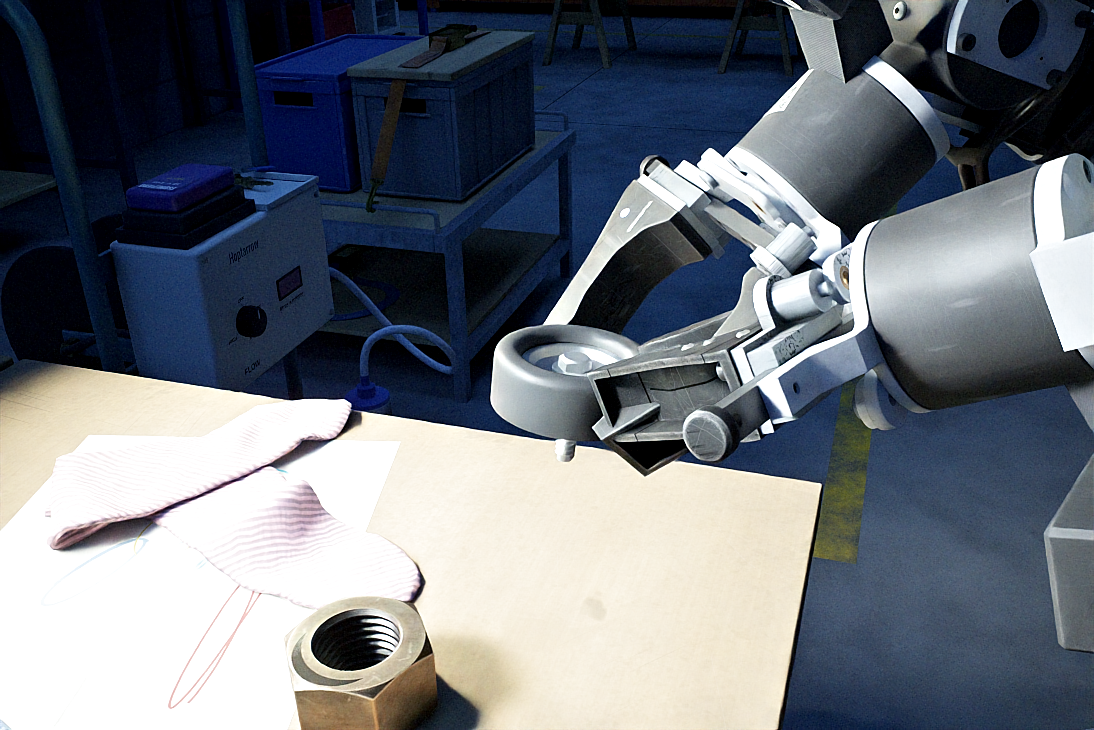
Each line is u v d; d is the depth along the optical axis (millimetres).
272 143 2410
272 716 459
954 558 1815
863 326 269
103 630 512
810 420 2253
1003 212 250
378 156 2190
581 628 506
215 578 546
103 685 478
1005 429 2201
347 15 5093
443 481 625
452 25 2466
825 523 1915
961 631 1650
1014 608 1696
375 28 5359
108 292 1193
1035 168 256
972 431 2197
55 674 485
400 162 2323
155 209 1055
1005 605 1703
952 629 1655
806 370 258
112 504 579
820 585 1759
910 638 1638
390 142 2189
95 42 3428
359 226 2194
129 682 480
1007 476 2041
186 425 693
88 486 590
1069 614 226
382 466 641
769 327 284
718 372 278
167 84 4596
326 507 603
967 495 1986
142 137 4488
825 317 287
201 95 4691
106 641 505
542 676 477
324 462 647
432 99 2223
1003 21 346
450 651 493
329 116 2330
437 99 2219
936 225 263
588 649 493
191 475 615
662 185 420
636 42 6451
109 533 584
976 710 1501
